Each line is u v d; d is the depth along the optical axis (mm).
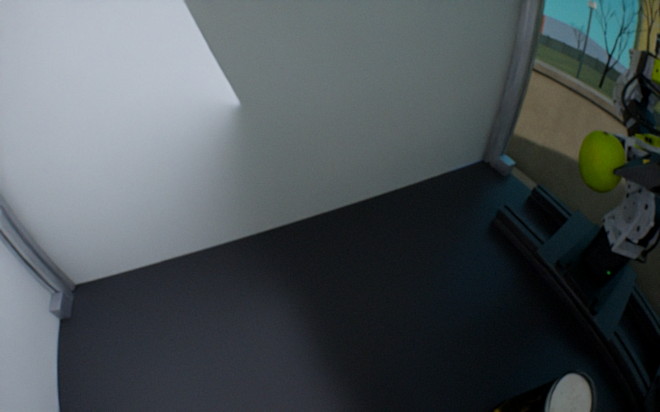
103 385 230
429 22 341
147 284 380
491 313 336
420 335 325
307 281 400
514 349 284
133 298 356
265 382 281
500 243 435
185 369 282
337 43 318
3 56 113
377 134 443
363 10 298
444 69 409
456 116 495
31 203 236
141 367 271
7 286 180
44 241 277
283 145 385
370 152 462
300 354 313
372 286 390
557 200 458
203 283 391
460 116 500
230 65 284
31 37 131
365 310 361
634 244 223
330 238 463
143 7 195
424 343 316
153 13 205
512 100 496
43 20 130
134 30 206
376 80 376
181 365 286
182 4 214
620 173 156
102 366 254
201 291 380
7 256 200
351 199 519
